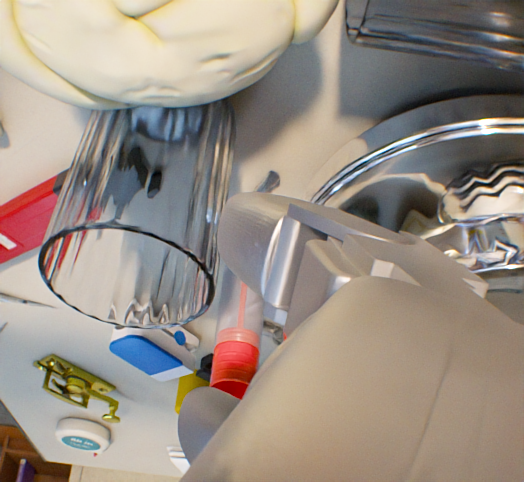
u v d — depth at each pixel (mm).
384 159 246
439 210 213
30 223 334
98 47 153
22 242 351
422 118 243
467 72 244
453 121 235
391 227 223
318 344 58
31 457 3245
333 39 238
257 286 141
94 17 143
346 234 113
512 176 209
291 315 120
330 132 282
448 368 55
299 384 52
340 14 228
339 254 111
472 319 67
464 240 205
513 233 199
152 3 141
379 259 97
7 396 593
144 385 538
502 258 199
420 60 242
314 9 160
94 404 586
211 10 145
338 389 50
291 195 321
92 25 145
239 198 151
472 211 206
